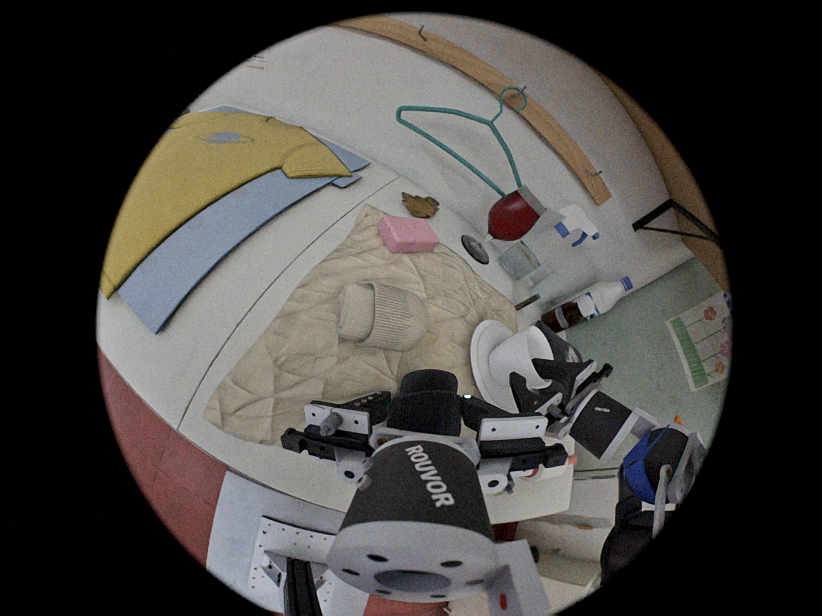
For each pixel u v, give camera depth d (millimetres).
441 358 256
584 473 338
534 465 97
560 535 695
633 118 121
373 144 370
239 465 107
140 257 87
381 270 262
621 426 107
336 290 217
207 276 142
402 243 266
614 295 372
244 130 209
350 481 86
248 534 235
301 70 201
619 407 121
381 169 385
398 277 273
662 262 312
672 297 292
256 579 168
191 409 101
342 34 132
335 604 216
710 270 149
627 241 338
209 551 150
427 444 78
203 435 99
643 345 349
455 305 310
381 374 207
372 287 201
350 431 112
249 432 123
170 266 111
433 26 117
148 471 278
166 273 108
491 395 261
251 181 193
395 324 180
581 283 496
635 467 84
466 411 160
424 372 182
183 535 240
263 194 197
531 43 102
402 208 351
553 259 479
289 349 168
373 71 218
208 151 156
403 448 76
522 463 95
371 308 174
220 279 150
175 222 118
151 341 92
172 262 113
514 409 266
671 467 54
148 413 384
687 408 181
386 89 254
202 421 103
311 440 104
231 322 146
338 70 213
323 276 215
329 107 294
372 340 181
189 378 108
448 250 365
